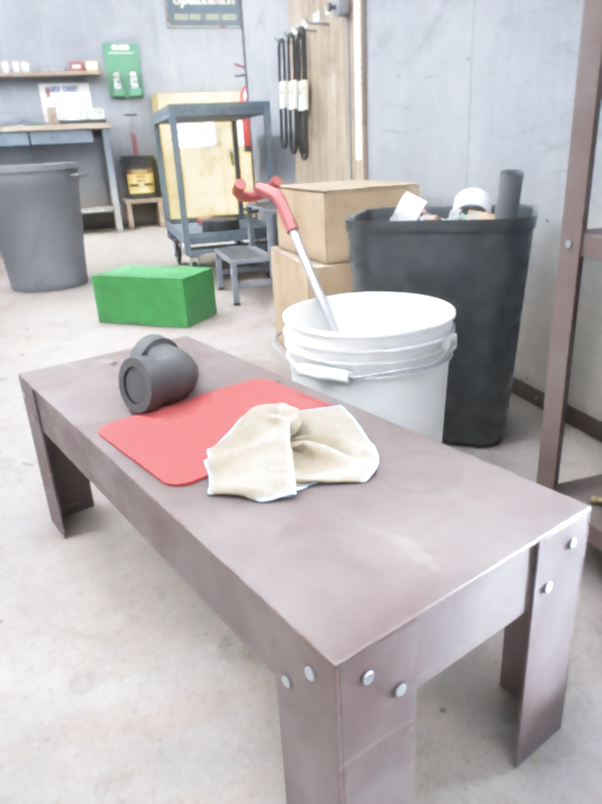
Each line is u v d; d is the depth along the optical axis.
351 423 0.845
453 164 1.829
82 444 0.900
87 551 1.133
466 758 0.720
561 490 1.015
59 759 0.744
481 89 1.647
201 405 0.930
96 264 4.120
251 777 0.711
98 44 5.630
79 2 5.483
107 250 4.700
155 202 6.125
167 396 0.913
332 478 0.702
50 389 1.038
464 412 1.401
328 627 0.496
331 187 1.847
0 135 5.196
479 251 1.254
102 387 1.035
